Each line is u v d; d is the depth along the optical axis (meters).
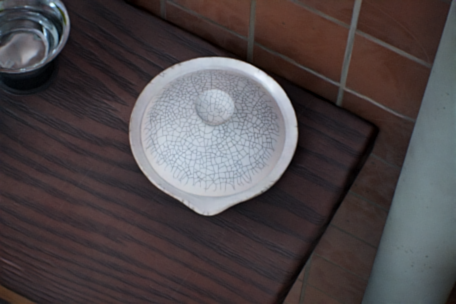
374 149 1.012
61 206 0.942
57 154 0.961
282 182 0.954
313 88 0.986
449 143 0.795
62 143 0.965
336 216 1.141
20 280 0.915
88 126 0.971
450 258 0.941
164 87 0.928
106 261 0.923
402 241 0.938
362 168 1.047
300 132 0.972
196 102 0.887
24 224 0.935
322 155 0.964
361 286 1.232
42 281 0.915
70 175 0.953
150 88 0.927
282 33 0.947
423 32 0.856
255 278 0.919
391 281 1.001
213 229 0.936
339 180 0.955
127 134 0.969
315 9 0.900
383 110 0.960
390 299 1.026
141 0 1.014
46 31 0.975
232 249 0.929
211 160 0.888
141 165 0.898
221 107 0.893
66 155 0.960
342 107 0.987
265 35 0.961
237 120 0.896
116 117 0.975
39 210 0.940
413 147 0.847
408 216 0.904
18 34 0.978
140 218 0.939
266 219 0.940
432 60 0.876
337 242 1.182
